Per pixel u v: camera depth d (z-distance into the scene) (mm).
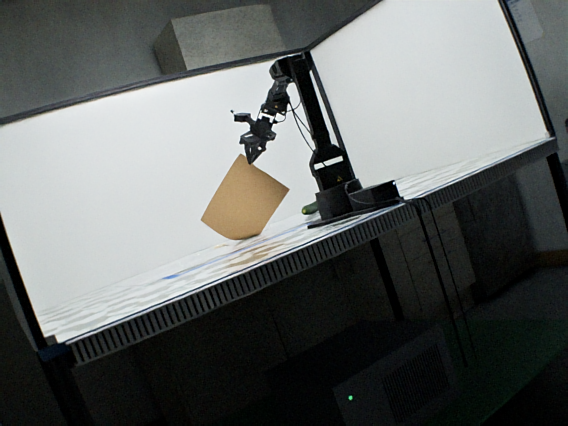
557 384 1819
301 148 2523
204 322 2301
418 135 2209
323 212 1449
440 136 2113
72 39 2761
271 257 1116
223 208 1918
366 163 2532
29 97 2620
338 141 2621
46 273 1912
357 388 1425
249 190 1891
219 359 2308
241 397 2329
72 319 1209
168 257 2153
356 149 2559
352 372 1451
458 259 3025
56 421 2468
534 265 3351
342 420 1397
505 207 3217
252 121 1811
